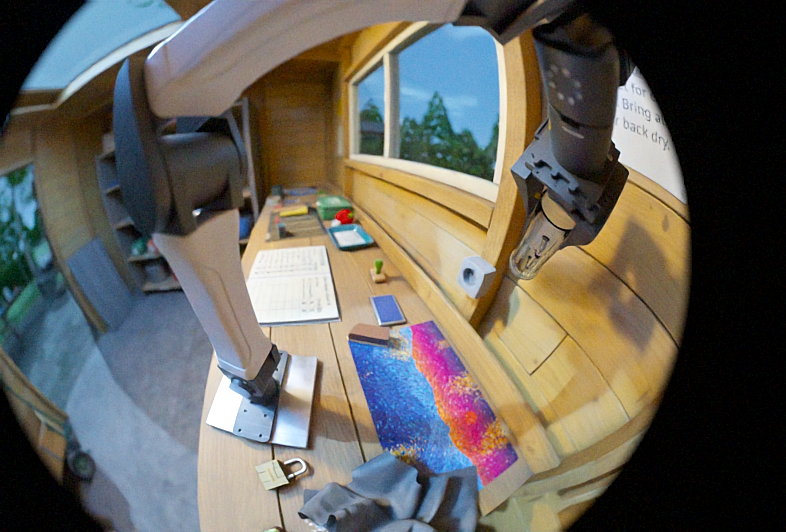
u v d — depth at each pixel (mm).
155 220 85
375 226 867
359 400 319
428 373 351
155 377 980
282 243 892
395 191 828
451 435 226
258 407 280
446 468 173
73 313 1196
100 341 1051
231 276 158
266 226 1084
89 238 1107
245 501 133
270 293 575
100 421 427
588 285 145
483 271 308
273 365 255
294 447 237
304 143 1906
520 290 304
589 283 143
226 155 123
